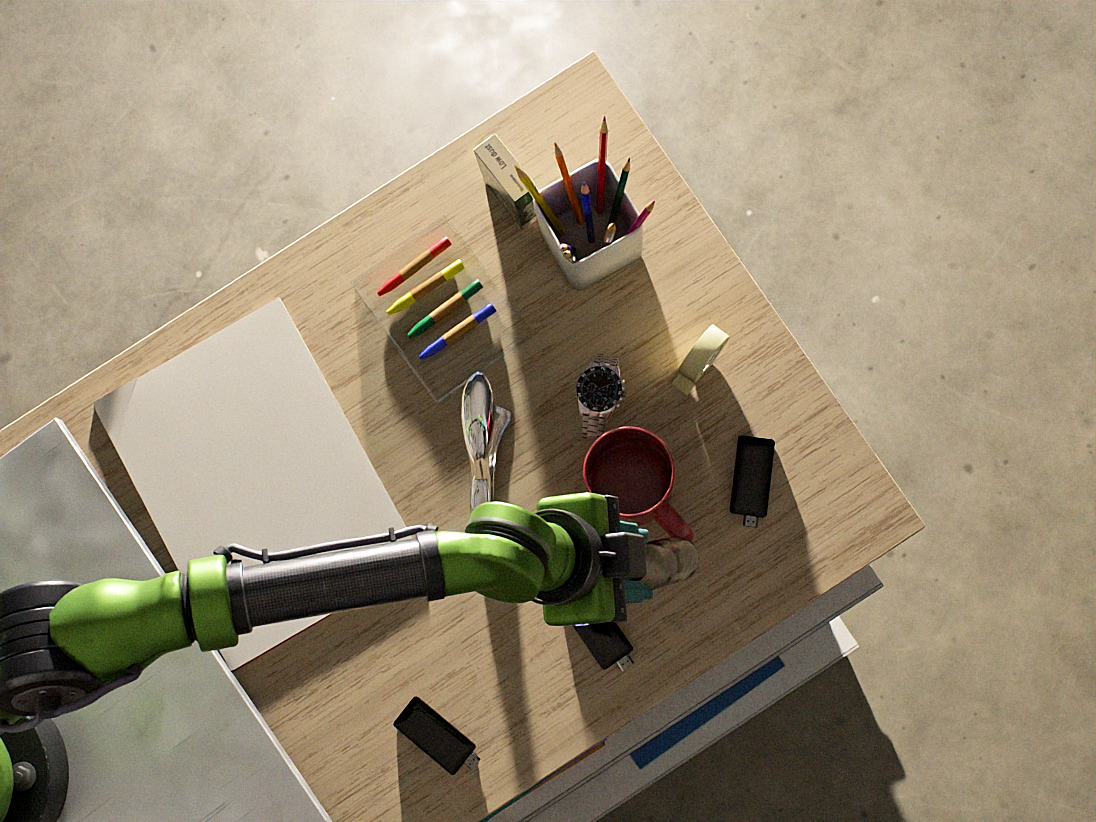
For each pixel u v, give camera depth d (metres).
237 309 1.410
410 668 1.340
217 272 2.416
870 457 1.343
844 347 2.321
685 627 1.329
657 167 1.404
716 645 1.324
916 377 2.305
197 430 1.386
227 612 0.915
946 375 2.303
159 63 2.486
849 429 1.349
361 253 1.410
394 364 1.389
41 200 2.459
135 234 2.437
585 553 1.026
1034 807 2.185
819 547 1.333
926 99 2.381
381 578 0.941
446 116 2.433
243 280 1.414
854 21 2.412
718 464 1.352
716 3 2.434
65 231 2.446
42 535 1.368
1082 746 2.194
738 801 2.216
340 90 2.454
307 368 1.389
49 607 0.926
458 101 2.436
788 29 2.417
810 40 2.411
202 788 1.318
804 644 2.131
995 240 2.333
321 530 1.362
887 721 2.220
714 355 1.353
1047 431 2.277
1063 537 2.248
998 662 2.224
